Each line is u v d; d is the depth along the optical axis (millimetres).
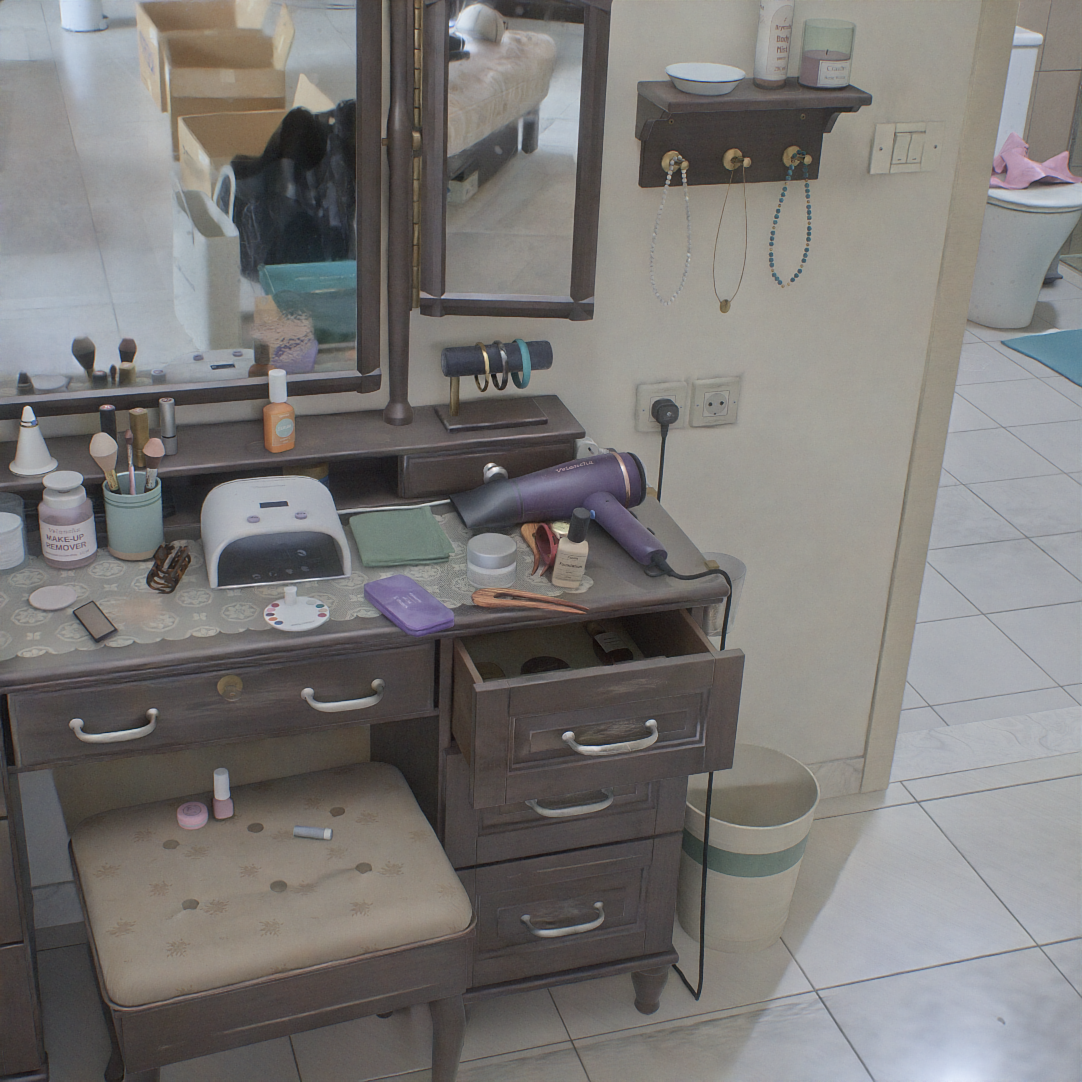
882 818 3041
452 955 2119
